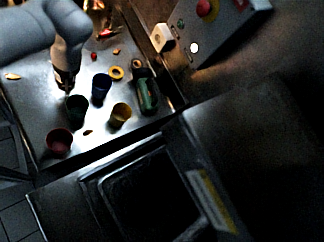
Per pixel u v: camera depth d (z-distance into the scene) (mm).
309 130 375
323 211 314
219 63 624
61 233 568
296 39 437
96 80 719
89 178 637
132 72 857
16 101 630
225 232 282
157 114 841
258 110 329
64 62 480
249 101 326
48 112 660
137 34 895
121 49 872
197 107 273
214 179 257
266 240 250
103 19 883
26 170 1198
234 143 281
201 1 476
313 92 448
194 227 711
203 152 255
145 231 655
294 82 471
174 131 293
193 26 562
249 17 432
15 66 663
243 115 309
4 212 1196
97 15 877
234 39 517
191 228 713
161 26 724
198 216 754
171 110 878
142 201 683
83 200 620
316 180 333
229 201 249
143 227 657
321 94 437
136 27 881
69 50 415
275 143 320
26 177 1136
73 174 631
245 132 298
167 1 704
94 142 692
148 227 663
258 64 525
